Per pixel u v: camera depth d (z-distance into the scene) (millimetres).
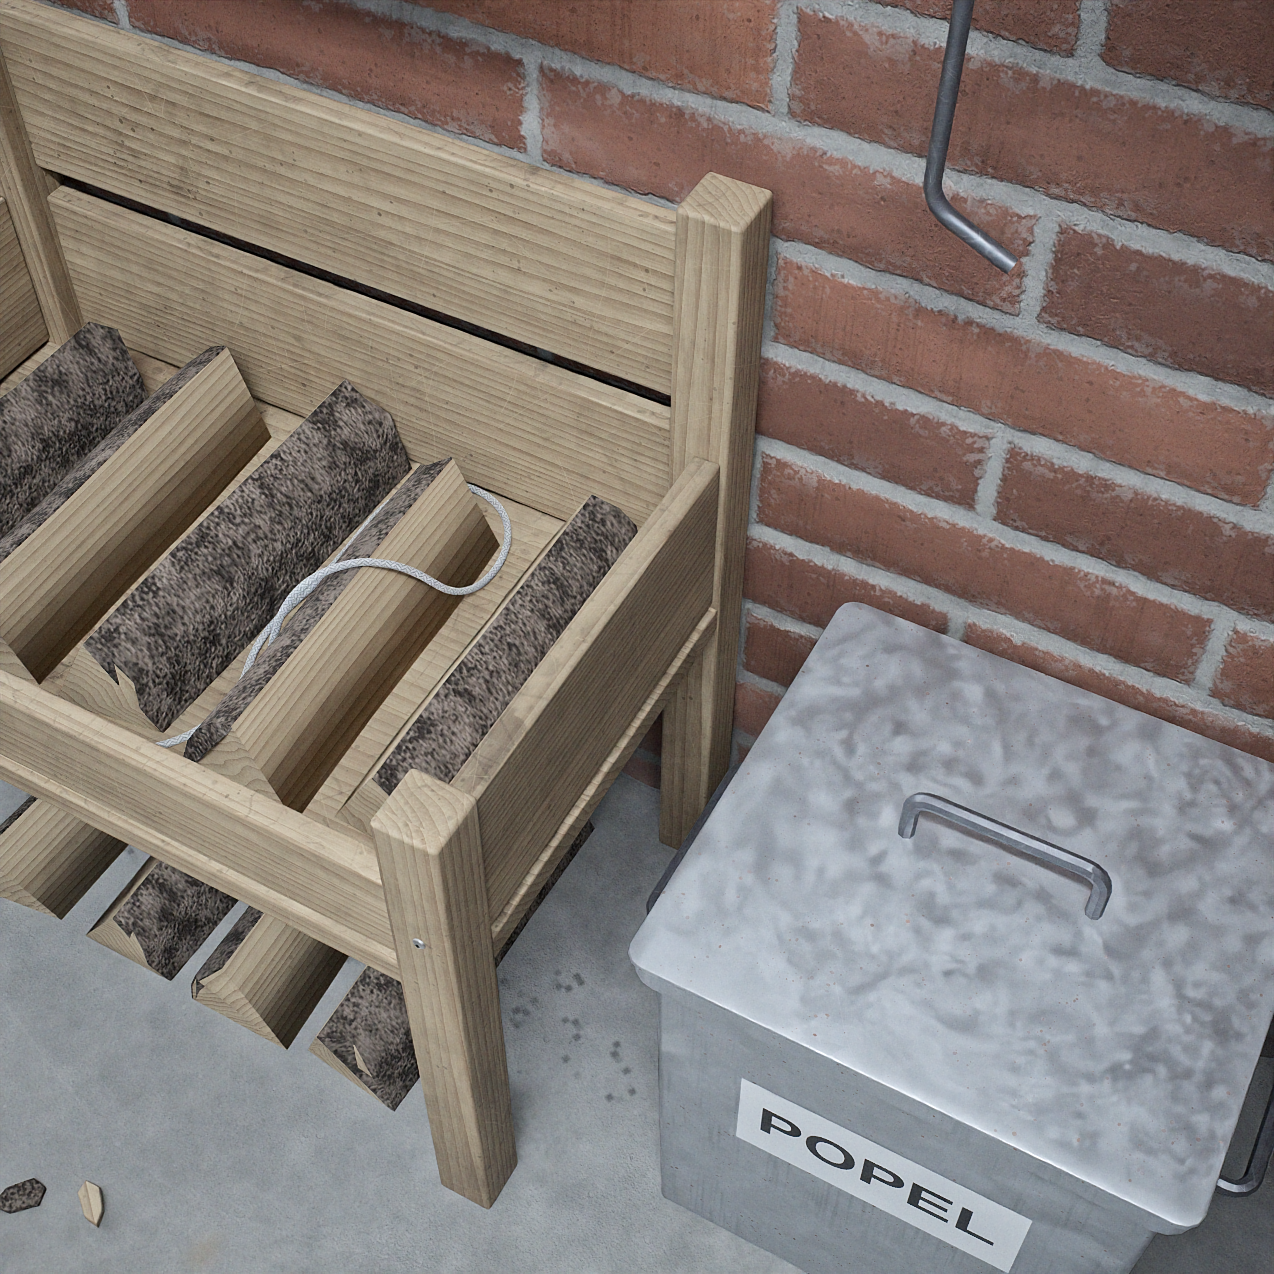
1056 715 1033
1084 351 911
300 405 1234
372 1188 1190
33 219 1209
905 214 902
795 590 1151
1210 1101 875
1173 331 873
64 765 1009
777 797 994
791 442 1063
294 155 1057
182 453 1171
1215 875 961
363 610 1068
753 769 1007
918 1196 983
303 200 1081
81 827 1344
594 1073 1246
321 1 1001
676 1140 1102
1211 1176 849
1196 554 963
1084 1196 860
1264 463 903
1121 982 918
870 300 954
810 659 1060
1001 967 923
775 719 1030
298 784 1026
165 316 1239
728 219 908
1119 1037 897
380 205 1050
